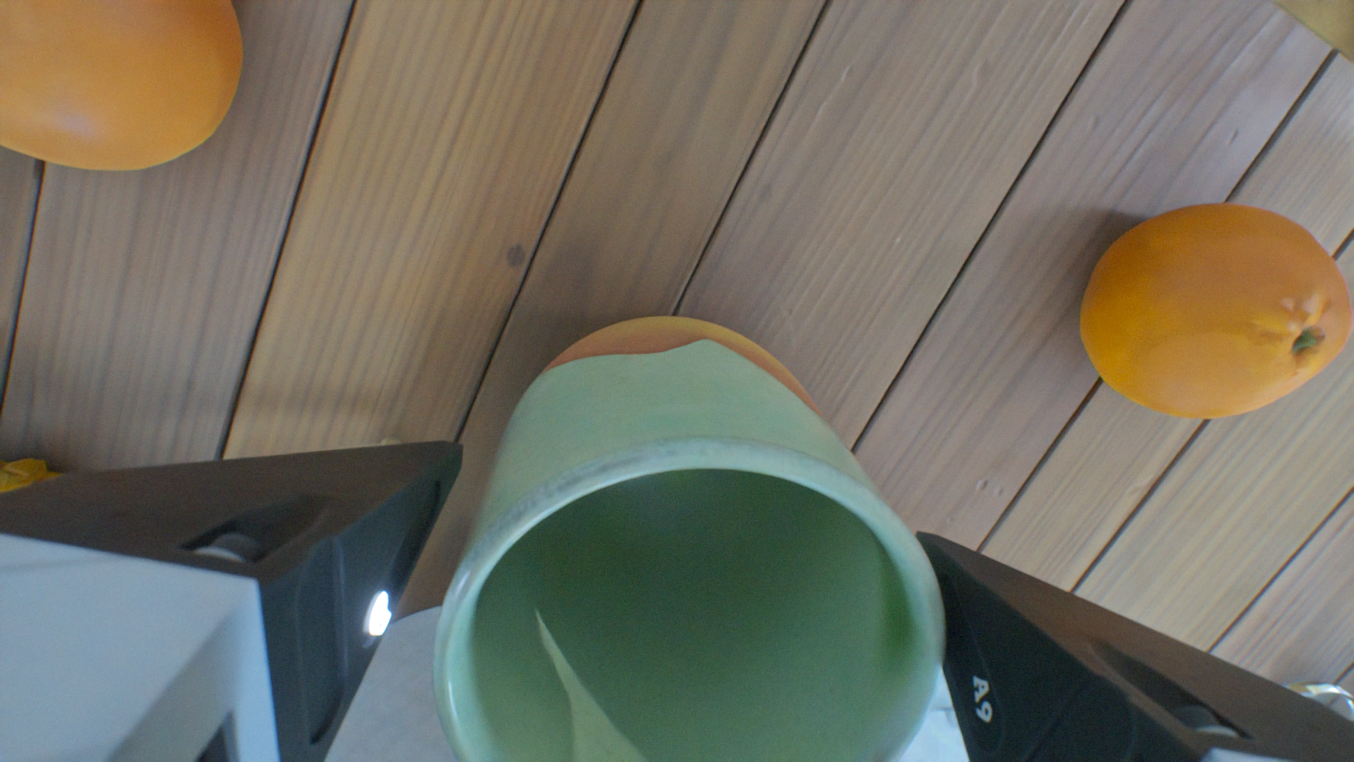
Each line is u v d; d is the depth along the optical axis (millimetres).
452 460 115
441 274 188
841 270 195
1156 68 181
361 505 81
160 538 62
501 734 116
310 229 181
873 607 127
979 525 229
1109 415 217
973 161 187
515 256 187
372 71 169
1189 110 186
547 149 178
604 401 113
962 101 181
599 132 178
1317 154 192
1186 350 165
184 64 135
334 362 194
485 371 201
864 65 176
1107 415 217
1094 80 181
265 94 169
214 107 147
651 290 193
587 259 189
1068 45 178
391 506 87
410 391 199
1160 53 180
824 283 196
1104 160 189
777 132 181
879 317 201
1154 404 181
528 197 182
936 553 116
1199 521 235
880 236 192
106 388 193
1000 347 206
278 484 82
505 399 202
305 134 173
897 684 115
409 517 96
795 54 174
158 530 64
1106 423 218
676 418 101
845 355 204
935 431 215
